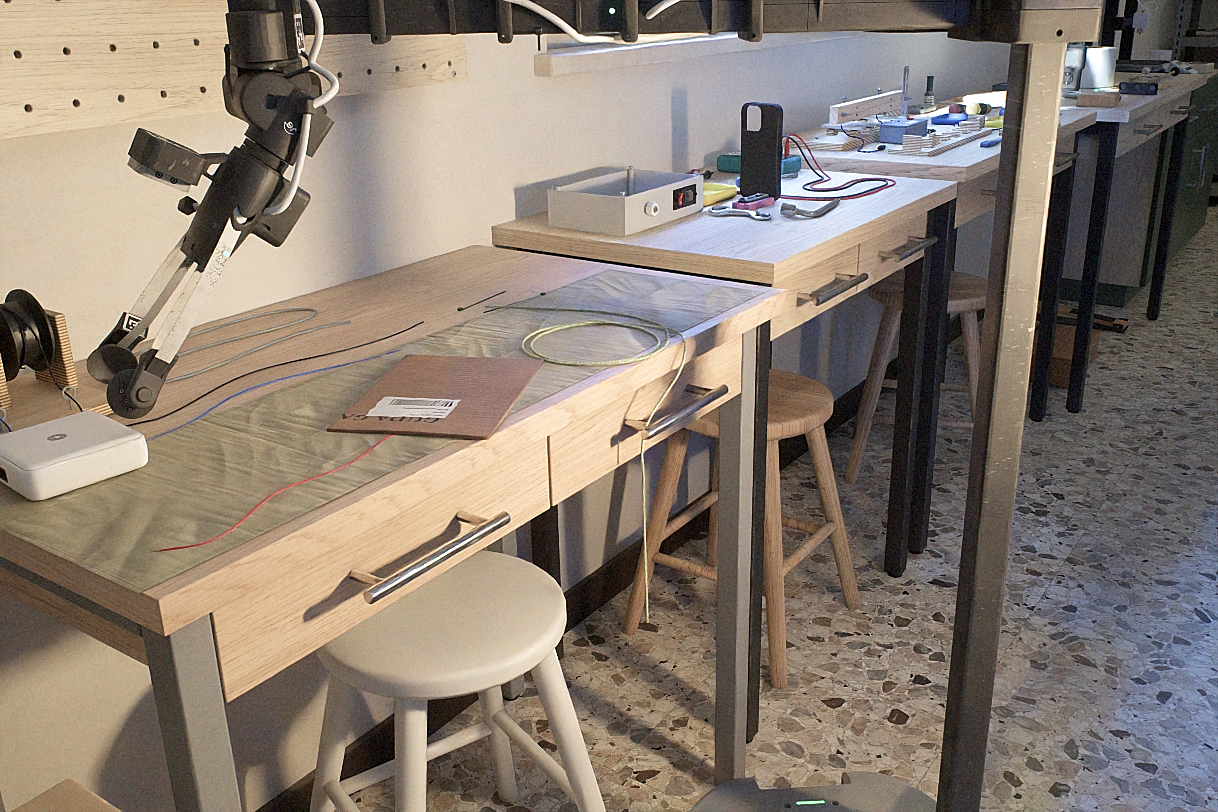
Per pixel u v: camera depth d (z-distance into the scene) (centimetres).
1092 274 292.6
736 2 98.1
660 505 199.9
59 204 116.9
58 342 106.7
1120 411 307.0
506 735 159.4
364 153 149.5
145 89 119.6
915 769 171.6
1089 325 296.9
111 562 78.4
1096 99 282.0
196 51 123.6
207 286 90.2
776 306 140.7
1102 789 166.5
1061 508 253.0
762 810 140.7
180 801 85.2
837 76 263.2
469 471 97.4
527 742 149.4
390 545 95.5
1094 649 200.6
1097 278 293.6
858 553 235.5
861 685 192.1
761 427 159.7
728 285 144.7
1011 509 113.1
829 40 256.3
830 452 285.3
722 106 222.9
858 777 146.2
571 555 208.2
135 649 89.6
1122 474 269.1
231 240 91.1
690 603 218.3
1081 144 288.0
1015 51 99.6
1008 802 164.4
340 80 140.6
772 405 192.0
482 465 98.7
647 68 199.3
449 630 127.9
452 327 129.6
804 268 154.5
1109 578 223.7
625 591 223.1
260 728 153.2
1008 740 177.6
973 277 267.4
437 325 130.8
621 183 184.7
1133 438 289.4
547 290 144.4
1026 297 105.3
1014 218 102.6
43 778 127.6
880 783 144.9
